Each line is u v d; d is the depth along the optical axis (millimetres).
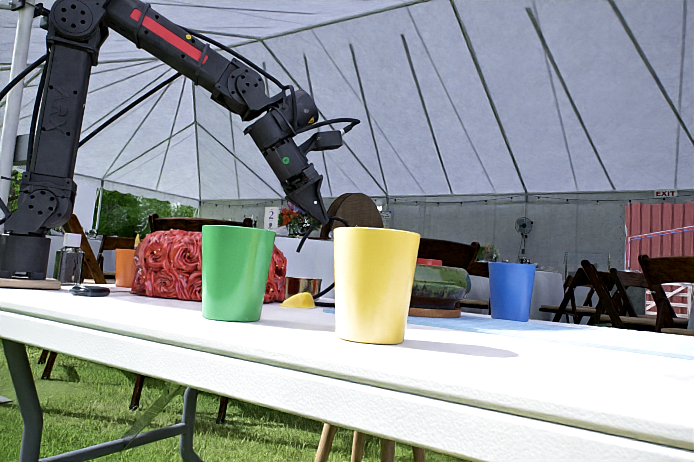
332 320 546
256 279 464
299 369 332
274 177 12189
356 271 378
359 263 377
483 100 7844
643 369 350
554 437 247
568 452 243
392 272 376
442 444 275
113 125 10115
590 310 4097
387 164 10311
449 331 520
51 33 707
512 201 10067
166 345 401
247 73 806
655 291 2319
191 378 380
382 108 8654
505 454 258
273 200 13324
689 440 219
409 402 288
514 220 10013
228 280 453
